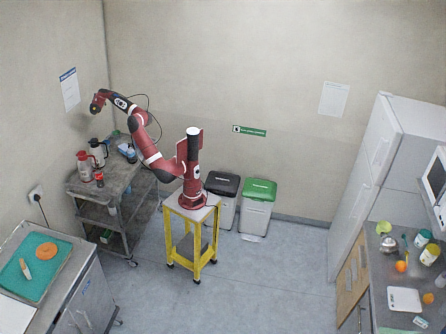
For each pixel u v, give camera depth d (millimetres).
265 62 2533
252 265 2971
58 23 2028
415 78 2307
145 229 3045
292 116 2749
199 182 2314
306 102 2648
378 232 2149
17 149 1888
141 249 3036
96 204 2761
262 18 2339
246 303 2644
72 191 2456
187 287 2740
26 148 1975
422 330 1543
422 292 1754
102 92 2306
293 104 2684
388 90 2420
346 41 2291
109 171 2575
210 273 2875
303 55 2432
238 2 2306
